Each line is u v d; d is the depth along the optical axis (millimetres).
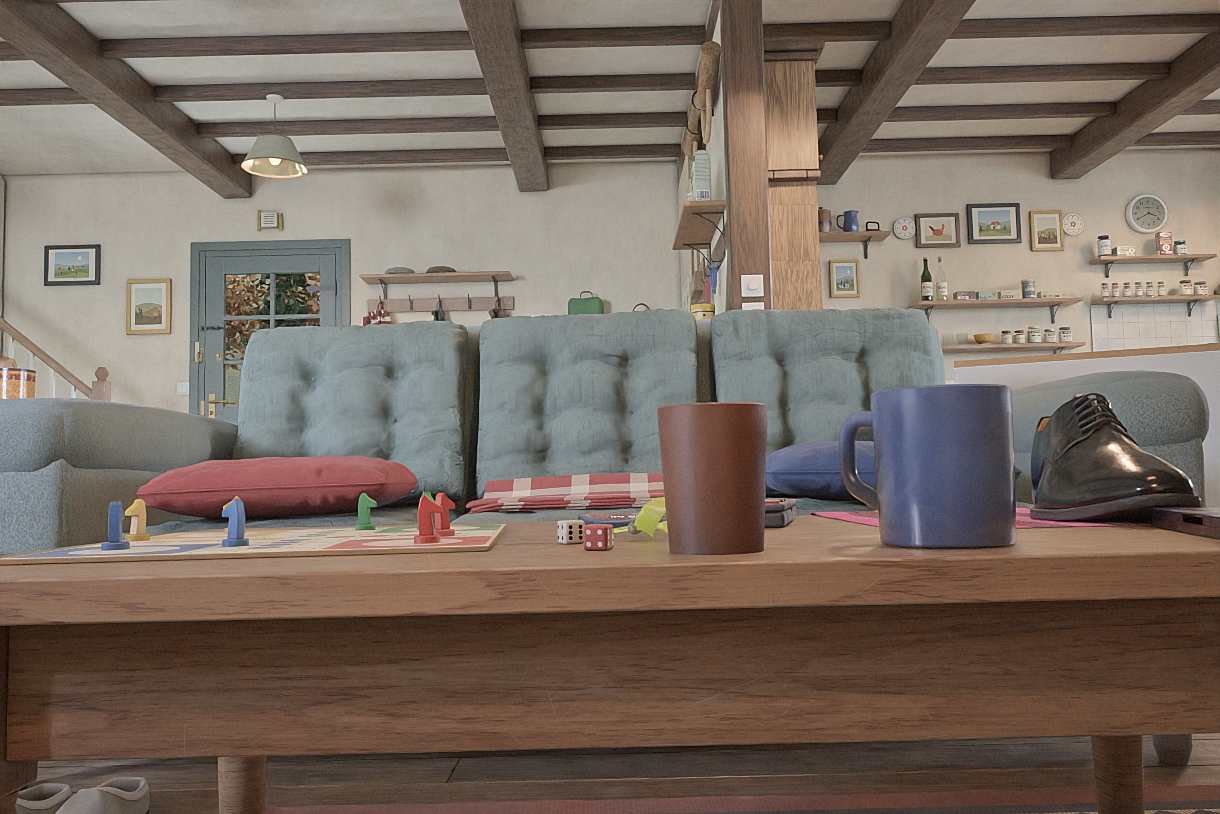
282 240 6760
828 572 506
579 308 6568
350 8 4528
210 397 6685
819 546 599
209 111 5727
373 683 558
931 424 560
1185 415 1509
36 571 550
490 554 597
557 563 521
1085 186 6797
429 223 6780
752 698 557
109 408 1681
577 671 558
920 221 6761
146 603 505
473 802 1442
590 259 6760
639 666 558
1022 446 1806
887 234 6575
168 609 505
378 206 6789
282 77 5275
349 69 5193
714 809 1371
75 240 6773
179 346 6717
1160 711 556
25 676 558
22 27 4214
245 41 4773
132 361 6709
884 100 5273
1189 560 507
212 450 2038
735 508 555
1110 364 2634
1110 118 5975
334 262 6760
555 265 6757
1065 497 794
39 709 557
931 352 2144
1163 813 1314
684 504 561
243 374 2266
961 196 6792
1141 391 1518
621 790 1482
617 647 559
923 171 6805
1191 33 4840
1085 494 767
